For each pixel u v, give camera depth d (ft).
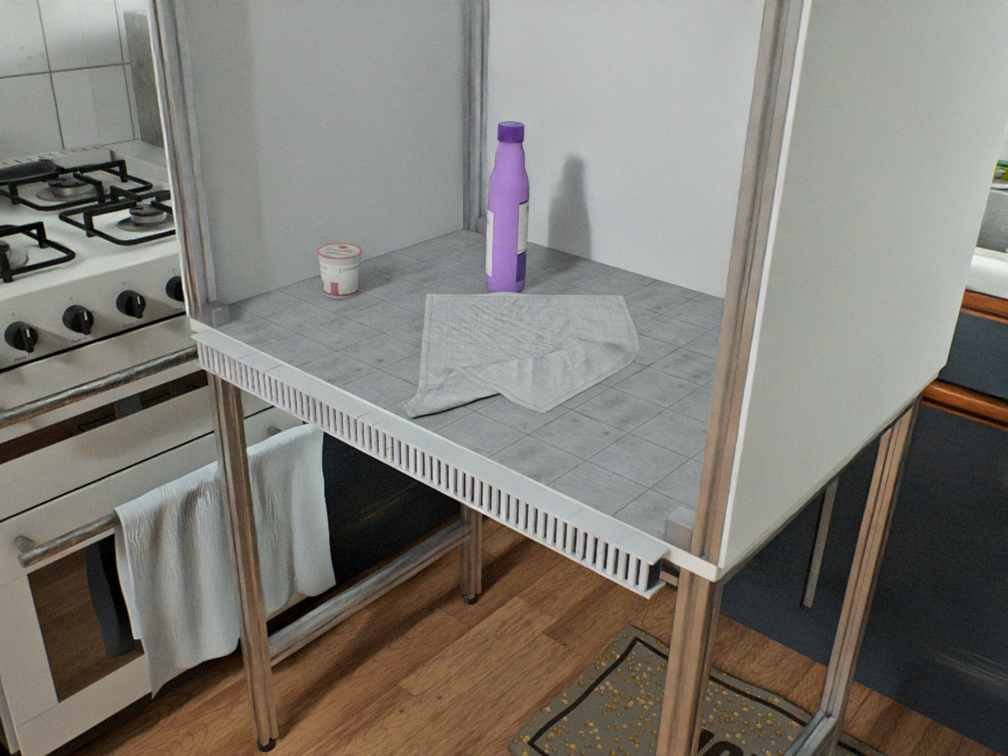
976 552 5.358
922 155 3.158
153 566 5.102
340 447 6.405
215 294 4.500
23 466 4.592
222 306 4.442
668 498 3.283
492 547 7.599
